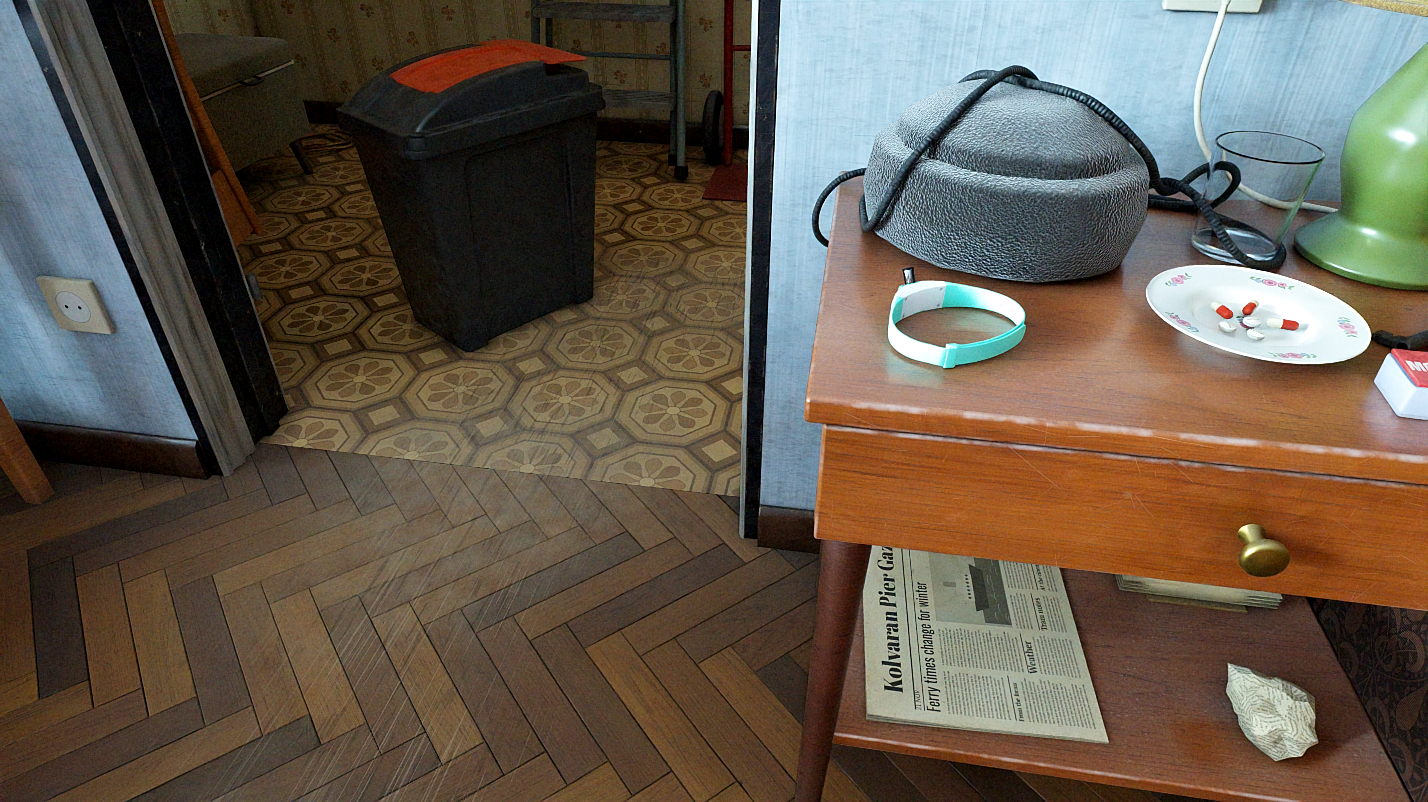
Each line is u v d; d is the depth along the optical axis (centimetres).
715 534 128.5
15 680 106.7
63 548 125.5
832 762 98.2
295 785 95.6
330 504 133.6
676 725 102.0
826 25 86.6
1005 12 83.3
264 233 216.4
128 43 111.6
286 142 235.7
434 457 143.2
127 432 136.8
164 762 97.8
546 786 95.6
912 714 79.4
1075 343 60.6
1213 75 83.4
